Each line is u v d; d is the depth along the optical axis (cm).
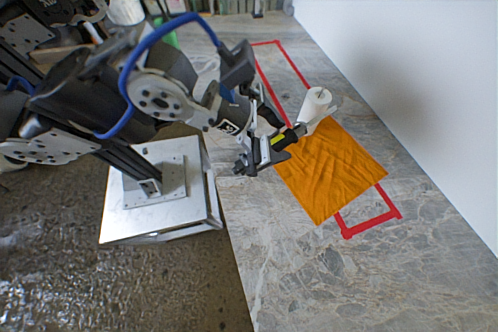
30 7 31.4
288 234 45.2
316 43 87.4
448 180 51.3
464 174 47.4
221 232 109.4
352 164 56.1
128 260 99.4
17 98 20.4
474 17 38.1
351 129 63.0
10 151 20.1
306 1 85.8
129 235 63.0
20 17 31.6
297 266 42.0
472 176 46.0
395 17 52.2
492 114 39.7
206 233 108.8
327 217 47.8
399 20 51.4
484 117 41.0
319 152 57.3
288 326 36.8
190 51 77.5
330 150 58.0
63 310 88.0
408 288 41.4
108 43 14.0
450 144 48.4
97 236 103.8
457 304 40.6
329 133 61.3
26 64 28.8
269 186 50.8
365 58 65.0
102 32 182.7
